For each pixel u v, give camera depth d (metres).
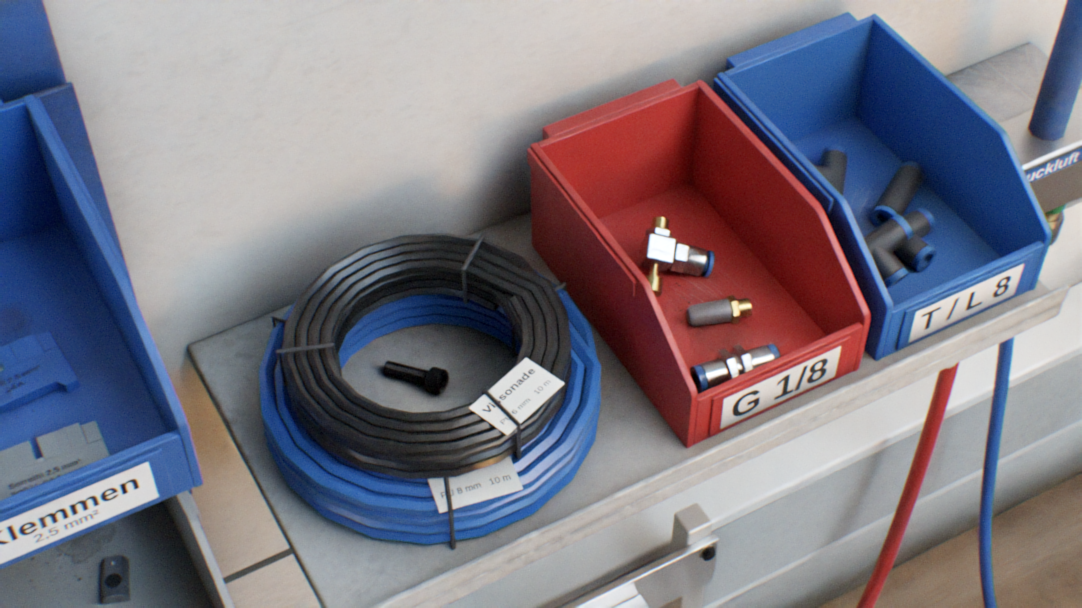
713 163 0.878
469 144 0.844
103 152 0.727
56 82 0.683
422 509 0.732
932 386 1.241
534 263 0.876
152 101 0.722
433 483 0.739
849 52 0.905
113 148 0.729
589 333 0.804
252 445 0.795
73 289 0.686
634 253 0.876
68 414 0.644
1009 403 1.275
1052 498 1.523
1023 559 1.478
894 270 0.847
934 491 1.319
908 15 0.959
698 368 0.800
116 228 0.761
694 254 0.851
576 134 0.836
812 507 1.224
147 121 0.728
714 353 0.828
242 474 0.936
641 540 1.148
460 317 0.840
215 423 0.893
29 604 0.768
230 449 0.915
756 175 0.839
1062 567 1.473
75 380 0.649
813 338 0.835
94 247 0.625
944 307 0.823
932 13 0.969
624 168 0.875
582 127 0.838
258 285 0.836
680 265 0.851
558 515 0.767
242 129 0.759
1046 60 1.028
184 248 0.792
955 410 1.235
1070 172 0.986
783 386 0.795
